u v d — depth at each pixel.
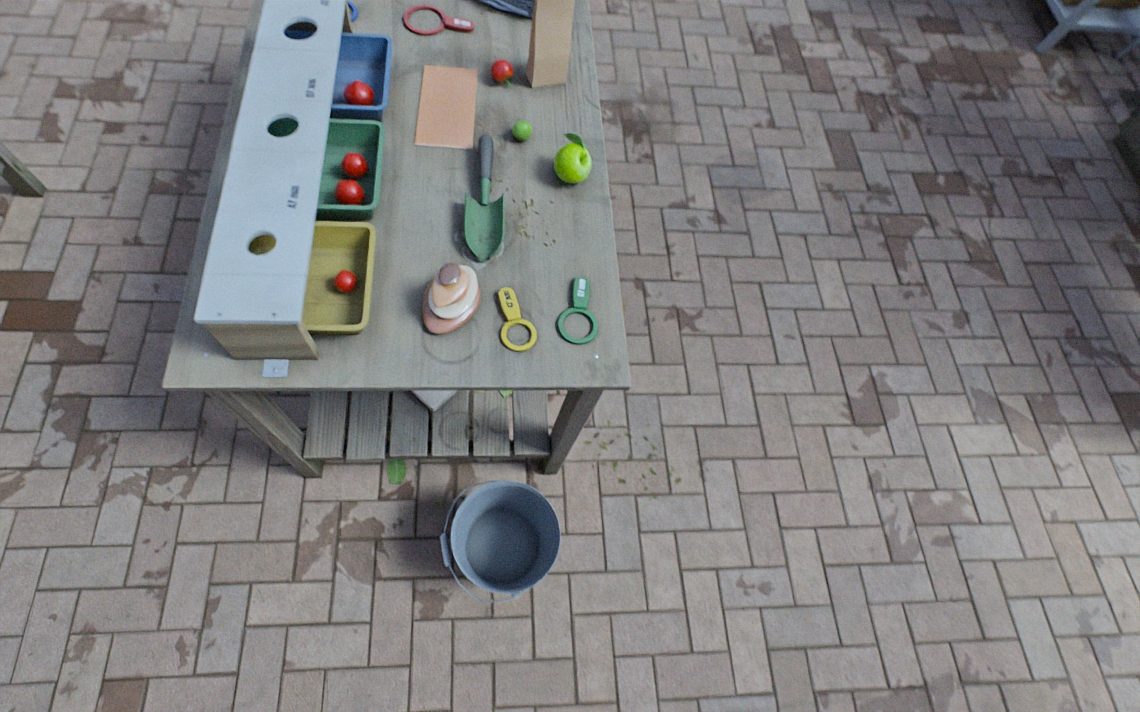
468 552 1.693
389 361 1.036
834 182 2.410
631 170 2.336
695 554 1.755
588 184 1.238
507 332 1.080
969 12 2.956
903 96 2.663
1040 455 1.996
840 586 1.755
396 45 1.352
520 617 1.644
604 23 2.677
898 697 1.648
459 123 1.271
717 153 2.415
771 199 2.342
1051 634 1.759
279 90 1.069
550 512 1.541
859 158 2.477
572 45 1.405
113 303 1.909
